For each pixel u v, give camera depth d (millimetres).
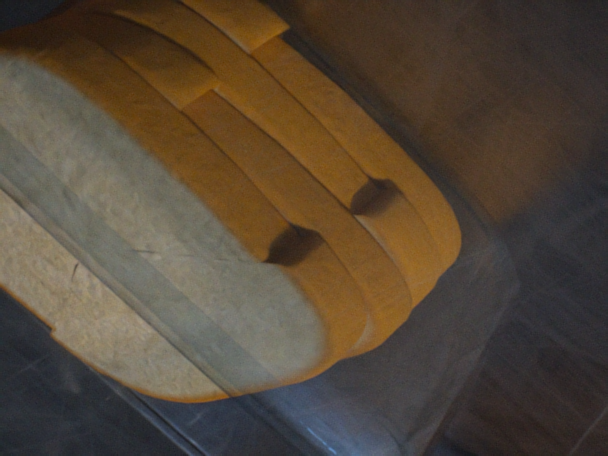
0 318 426
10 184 320
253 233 287
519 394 369
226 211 284
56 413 459
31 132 299
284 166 295
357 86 313
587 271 318
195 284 309
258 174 290
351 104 310
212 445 432
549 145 295
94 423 448
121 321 341
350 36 302
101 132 285
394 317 307
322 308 291
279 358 314
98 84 278
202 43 294
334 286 292
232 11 299
